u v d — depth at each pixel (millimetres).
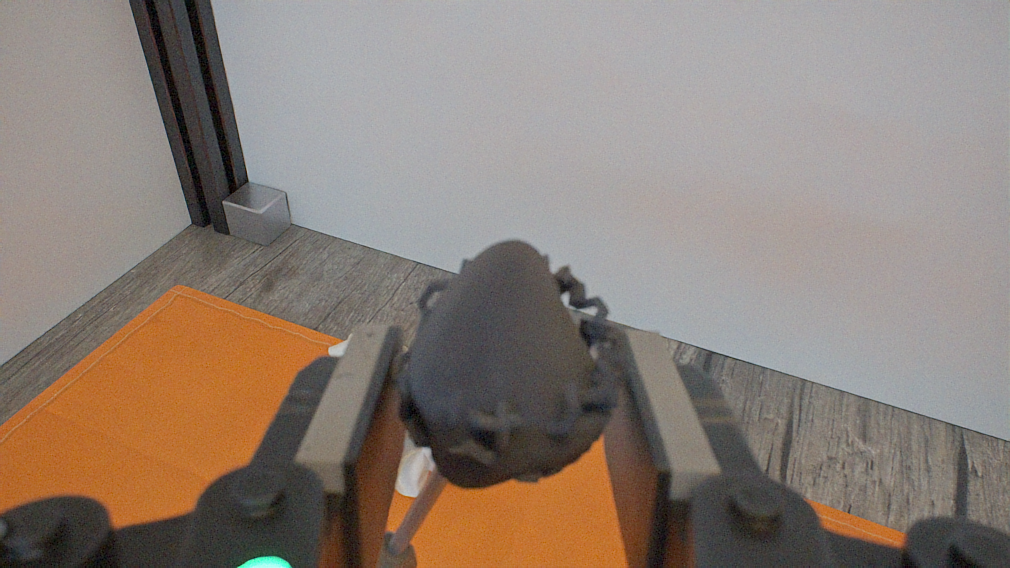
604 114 469
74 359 517
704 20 411
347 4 497
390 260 618
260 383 505
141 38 537
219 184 606
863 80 396
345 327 553
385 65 514
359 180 589
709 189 470
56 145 501
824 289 479
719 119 441
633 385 94
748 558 64
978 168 399
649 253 518
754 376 529
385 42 503
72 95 502
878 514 444
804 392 519
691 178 471
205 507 69
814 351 511
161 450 459
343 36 514
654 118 457
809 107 416
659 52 431
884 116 403
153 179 591
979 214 413
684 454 80
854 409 508
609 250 530
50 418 475
